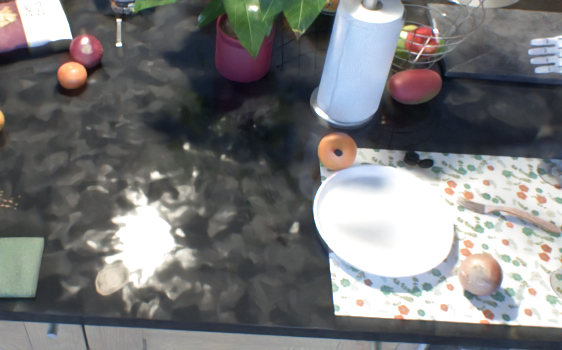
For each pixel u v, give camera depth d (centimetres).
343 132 143.2
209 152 137.4
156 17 168.7
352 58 130.3
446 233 123.7
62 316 111.2
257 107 147.4
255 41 128.4
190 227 124.0
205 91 150.3
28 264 115.7
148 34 163.7
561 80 156.2
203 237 122.6
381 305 114.3
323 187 129.0
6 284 112.7
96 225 123.4
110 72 153.3
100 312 111.2
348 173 132.6
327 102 142.1
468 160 138.9
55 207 125.9
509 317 113.8
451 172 136.4
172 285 115.3
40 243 119.0
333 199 129.0
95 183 130.3
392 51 131.6
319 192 127.8
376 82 136.0
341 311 113.2
